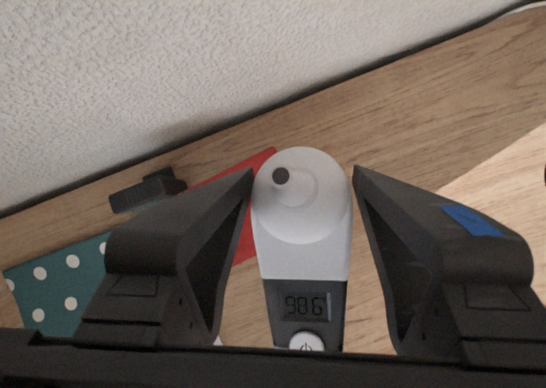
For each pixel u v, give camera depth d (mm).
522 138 419
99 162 464
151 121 389
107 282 76
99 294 74
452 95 431
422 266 106
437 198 93
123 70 270
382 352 430
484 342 60
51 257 483
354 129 446
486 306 65
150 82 303
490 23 430
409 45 448
